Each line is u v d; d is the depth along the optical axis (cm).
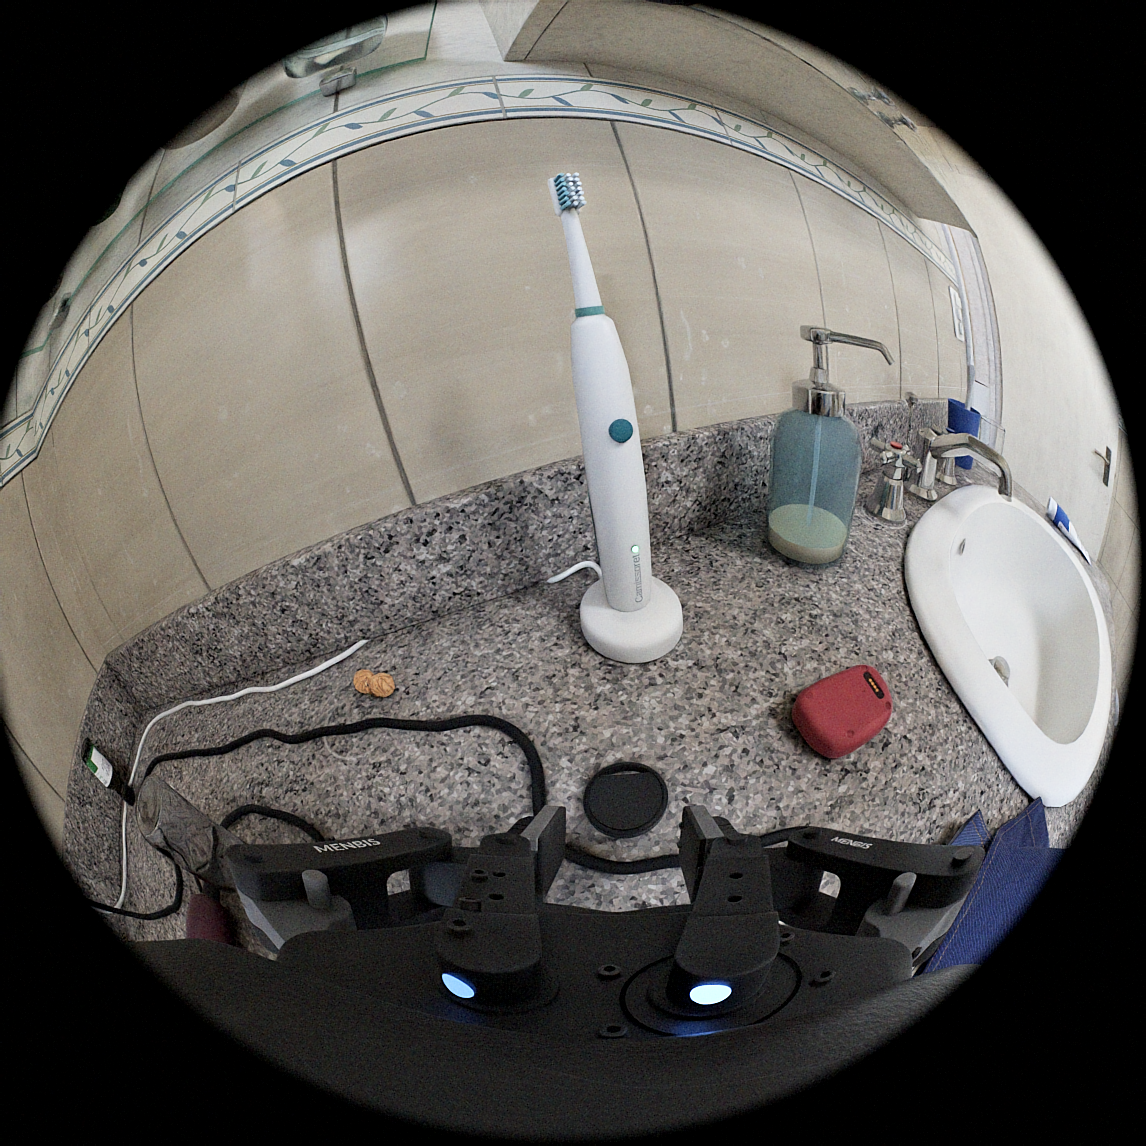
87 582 14.9
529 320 22.1
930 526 24.6
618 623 22.7
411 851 6.4
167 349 12.5
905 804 10.3
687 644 23.0
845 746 13.5
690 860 8.4
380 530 24.3
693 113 12.3
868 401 33.9
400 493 25.5
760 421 29.1
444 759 19.1
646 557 21.3
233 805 15.5
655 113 12.5
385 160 12.0
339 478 23.5
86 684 12.7
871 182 15.0
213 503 20.3
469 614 29.0
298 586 24.1
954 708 12.7
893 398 35.0
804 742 15.7
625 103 11.7
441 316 20.3
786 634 21.7
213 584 23.0
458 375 22.7
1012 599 24.9
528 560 29.0
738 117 11.9
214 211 7.3
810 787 13.7
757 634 22.3
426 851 6.8
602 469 18.1
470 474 26.4
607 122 13.3
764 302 25.0
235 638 24.0
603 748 18.4
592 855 13.8
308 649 26.8
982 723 10.2
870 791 12.0
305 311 16.9
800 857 5.6
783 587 25.0
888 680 16.5
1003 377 48.0
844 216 19.7
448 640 27.0
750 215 20.0
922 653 16.8
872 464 36.4
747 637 22.3
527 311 21.7
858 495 32.9
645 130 14.0
